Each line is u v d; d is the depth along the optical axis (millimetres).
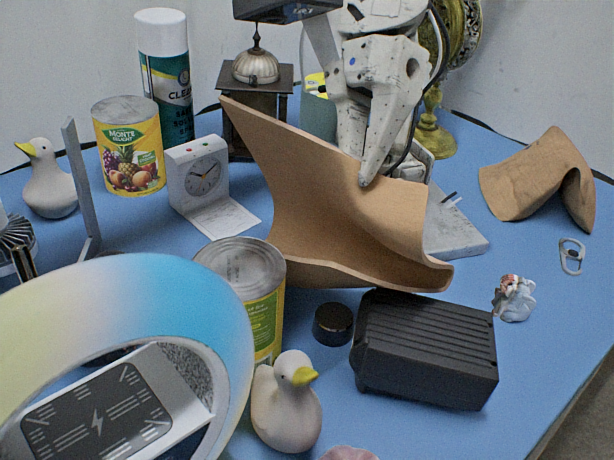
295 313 513
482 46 833
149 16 614
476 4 661
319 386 449
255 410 391
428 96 755
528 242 630
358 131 380
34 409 333
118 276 264
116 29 685
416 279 465
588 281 582
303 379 332
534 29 753
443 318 437
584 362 491
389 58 344
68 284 251
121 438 322
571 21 722
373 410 435
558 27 734
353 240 503
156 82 645
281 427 369
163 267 285
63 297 247
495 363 409
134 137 595
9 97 637
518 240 632
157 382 356
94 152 720
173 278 286
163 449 319
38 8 613
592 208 634
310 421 368
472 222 655
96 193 645
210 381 332
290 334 492
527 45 769
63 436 320
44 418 329
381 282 402
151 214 620
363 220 381
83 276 256
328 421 424
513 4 770
